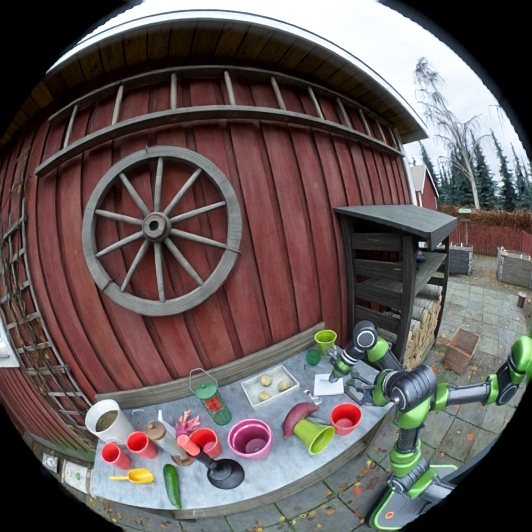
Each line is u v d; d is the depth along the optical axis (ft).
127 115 1.471
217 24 0.789
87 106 1.021
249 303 2.627
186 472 1.009
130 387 1.996
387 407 1.410
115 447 0.943
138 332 2.027
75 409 1.335
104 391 1.782
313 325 3.187
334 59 1.738
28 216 0.950
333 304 3.325
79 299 1.615
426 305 3.420
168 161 1.912
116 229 1.774
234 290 2.513
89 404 1.547
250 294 2.616
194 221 2.182
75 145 1.026
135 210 1.851
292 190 2.669
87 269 1.649
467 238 9.684
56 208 1.289
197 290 2.100
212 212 2.256
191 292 2.148
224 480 0.910
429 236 1.522
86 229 1.436
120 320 1.909
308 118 2.267
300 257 2.873
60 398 1.261
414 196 4.539
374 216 2.260
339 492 1.364
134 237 1.744
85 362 1.649
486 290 4.606
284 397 2.113
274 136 2.424
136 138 1.646
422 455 1.176
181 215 1.942
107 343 1.834
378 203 3.629
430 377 0.565
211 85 1.855
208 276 2.347
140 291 2.054
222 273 2.197
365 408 1.549
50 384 1.181
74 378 1.519
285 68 2.250
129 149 1.644
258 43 1.446
